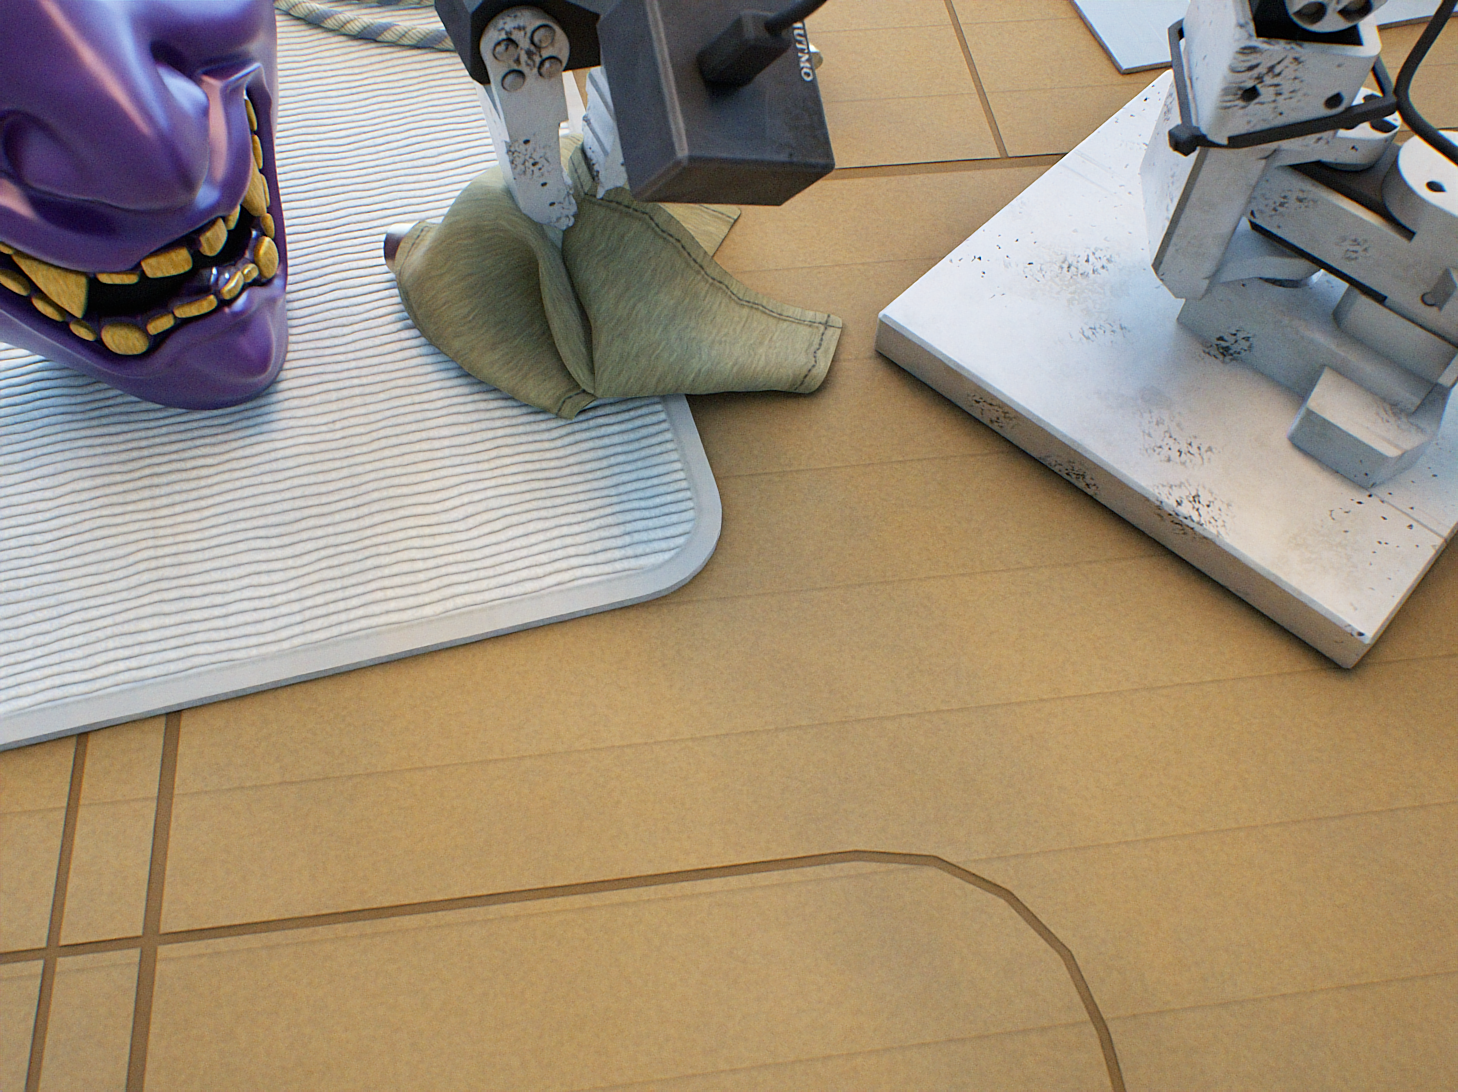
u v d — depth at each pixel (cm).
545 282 38.9
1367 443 36.8
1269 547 36.6
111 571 36.5
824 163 28.8
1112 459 38.1
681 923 32.0
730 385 40.1
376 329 41.7
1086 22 52.1
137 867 32.3
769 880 32.7
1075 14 52.5
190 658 35.1
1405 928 32.6
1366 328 37.6
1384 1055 30.9
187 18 34.6
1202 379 39.9
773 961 31.6
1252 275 38.9
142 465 38.5
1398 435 37.0
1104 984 31.6
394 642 35.6
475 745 34.4
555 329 39.5
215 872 32.3
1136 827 33.8
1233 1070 30.6
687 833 33.3
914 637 36.6
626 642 36.2
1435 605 37.8
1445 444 38.8
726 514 38.7
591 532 37.7
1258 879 33.1
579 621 36.5
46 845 32.5
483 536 37.5
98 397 39.8
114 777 33.6
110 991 30.7
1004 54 51.0
